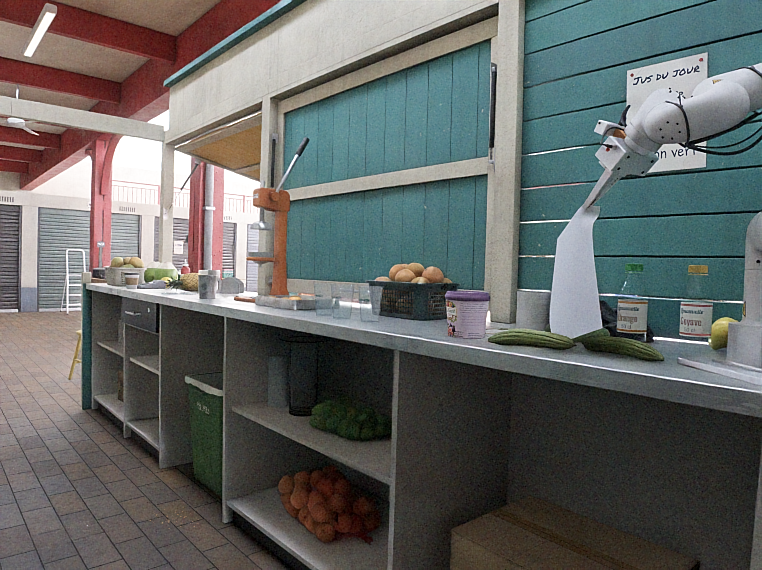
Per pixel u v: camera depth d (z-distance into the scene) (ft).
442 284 5.738
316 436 5.963
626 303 3.873
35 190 54.853
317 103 8.559
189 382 8.440
